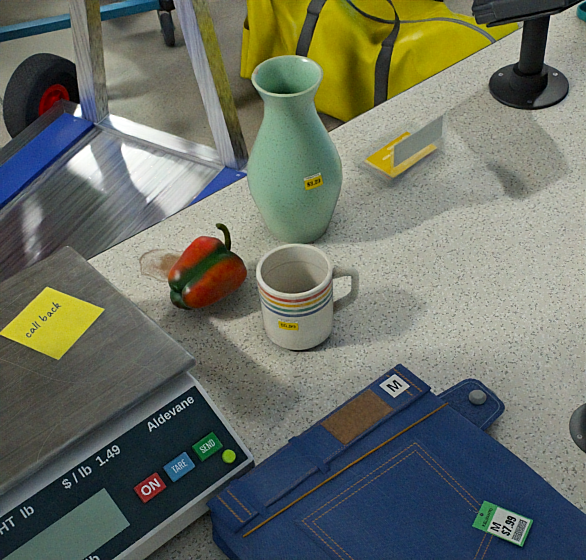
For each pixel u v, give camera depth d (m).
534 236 1.314
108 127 2.762
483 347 1.193
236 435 1.063
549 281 1.259
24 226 2.539
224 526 0.997
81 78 2.683
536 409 1.130
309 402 1.152
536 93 1.506
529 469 1.024
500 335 1.204
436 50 2.660
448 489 1.003
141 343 1.081
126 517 1.004
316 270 1.204
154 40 3.312
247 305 1.259
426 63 2.664
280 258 1.196
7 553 0.964
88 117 2.774
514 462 1.029
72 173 2.669
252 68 3.068
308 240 1.323
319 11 2.811
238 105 3.054
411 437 1.048
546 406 1.132
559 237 1.310
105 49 3.291
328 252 1.315
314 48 2.839
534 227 1.325
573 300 1.236
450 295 1.252
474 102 1.511
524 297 1.243
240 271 1.232
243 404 1.155
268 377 1.180
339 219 1.356
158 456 1.032
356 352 1.198
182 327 1.240
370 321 1.230
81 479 1.004
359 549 0.964
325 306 1.167
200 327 1.238
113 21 3.400
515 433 1.109
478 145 1.444
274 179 1.242
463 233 1.325
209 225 1.362
